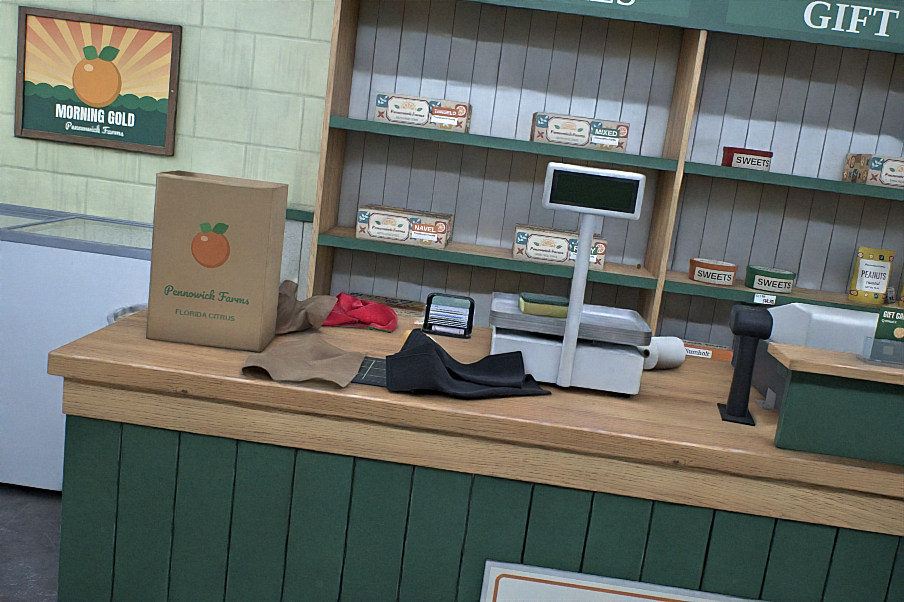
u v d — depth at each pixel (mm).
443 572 1499
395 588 1511
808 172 3208
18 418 2878
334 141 3092
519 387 1548
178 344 1590
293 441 1464
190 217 1556
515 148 2937
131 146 3348
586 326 1605
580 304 1566
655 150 3232
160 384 1443
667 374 1837
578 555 1477
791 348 1446
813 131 3182
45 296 2798
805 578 1457
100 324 2802
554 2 2837
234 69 3293
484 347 1868
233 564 1524
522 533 1477
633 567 1474
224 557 1522
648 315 3068
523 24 3186
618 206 1523
